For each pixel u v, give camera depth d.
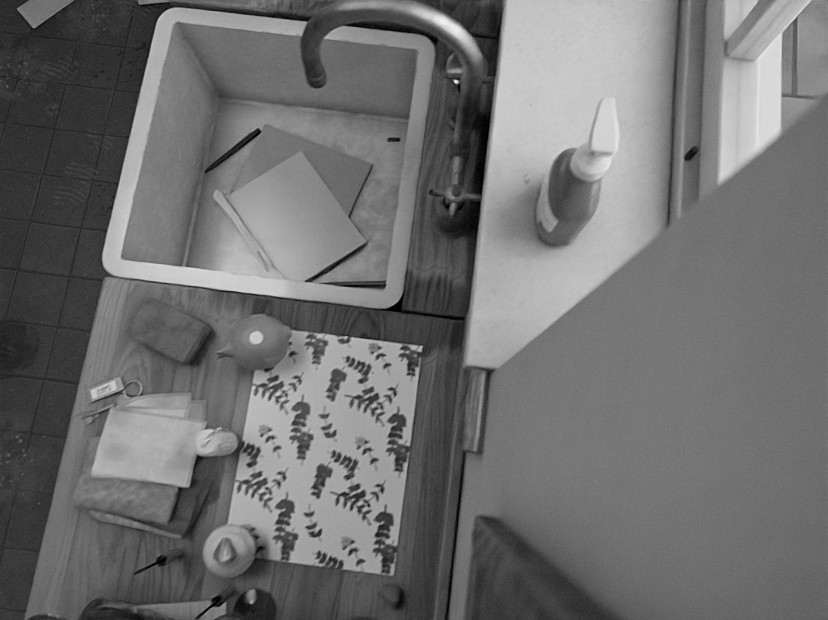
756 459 0.135
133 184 0.969
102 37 2.014
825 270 0.120
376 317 0.917
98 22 2.025
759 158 0.151
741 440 0.142
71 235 1.880
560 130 0.680
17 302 1.839
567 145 0.677
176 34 1.041
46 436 1.764
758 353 0.140
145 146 0.983
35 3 2.030
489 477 0.560
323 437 0.879
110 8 2.035
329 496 0.863
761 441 0.134
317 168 1.207
